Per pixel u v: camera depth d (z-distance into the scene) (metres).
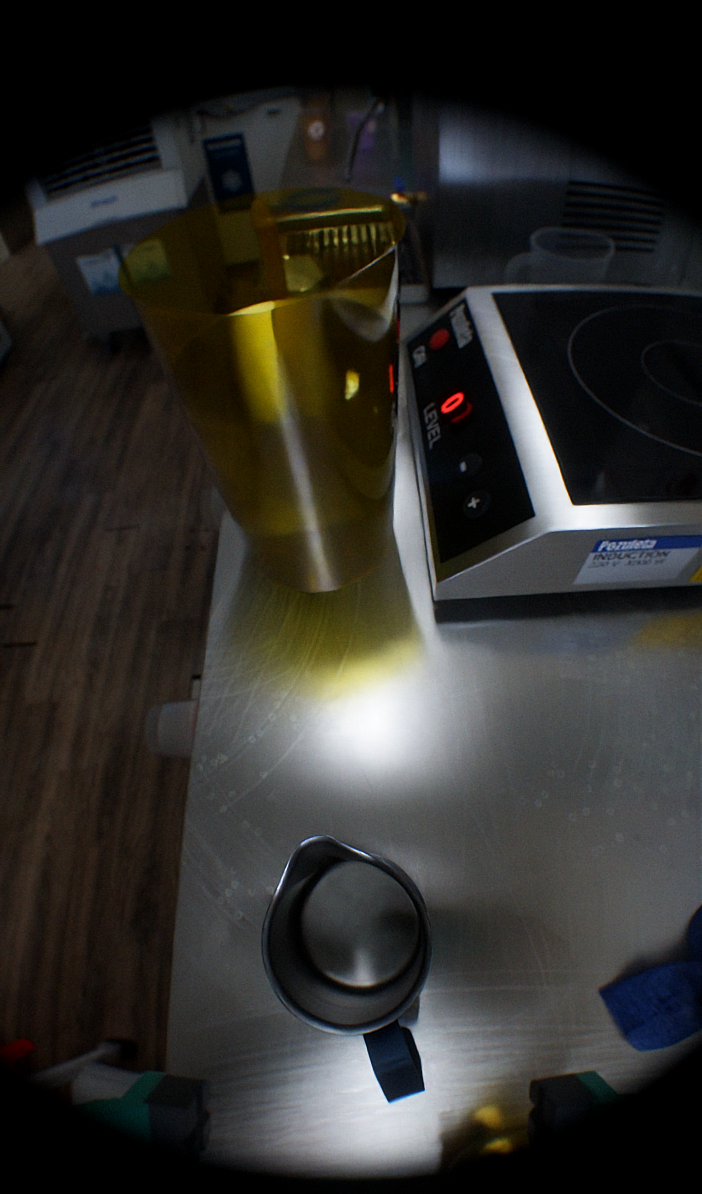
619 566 0.346
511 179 0.493
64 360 2.178
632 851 0.306
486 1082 0.253
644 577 0.359
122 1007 0.937
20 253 3.161
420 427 0.442
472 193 0.511
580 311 0.423
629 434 0.340
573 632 0.386
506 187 0.502
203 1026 0.283
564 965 0.280
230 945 0.305
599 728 0.348
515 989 0.277
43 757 1.229
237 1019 0.283
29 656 1.384
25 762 1.227
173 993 0.293
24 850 1.116
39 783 1.196
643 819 0.315
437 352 0.462
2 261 3.152
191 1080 0.092
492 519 0.346
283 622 0.418
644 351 0.386
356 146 0.492
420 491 0.439
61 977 0.972
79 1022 0.925
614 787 0.327
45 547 1.587
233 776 0.359
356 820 0.336
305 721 0.374
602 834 0.314
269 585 0.438
